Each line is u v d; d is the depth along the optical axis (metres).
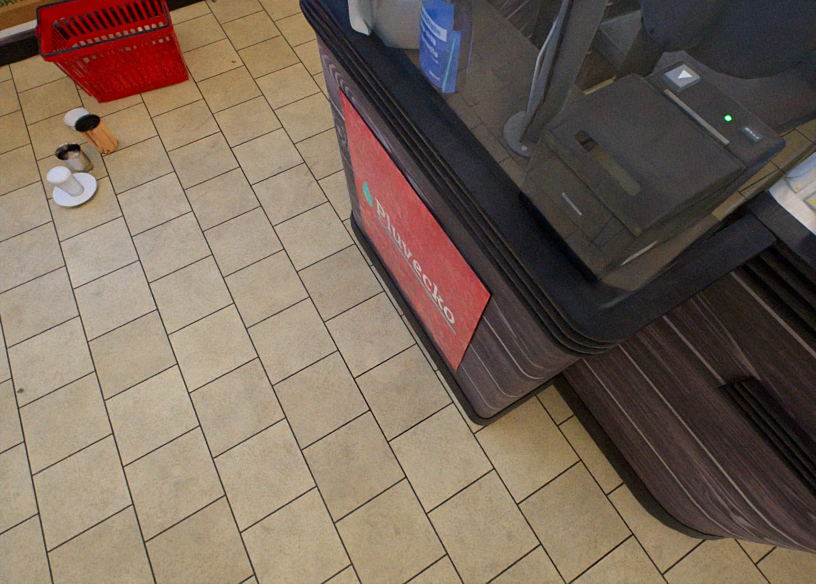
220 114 1.658
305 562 1.038
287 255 1.396
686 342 0.692
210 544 1.053
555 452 1.145
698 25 0.702
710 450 0.766
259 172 1.540
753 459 0.684
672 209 0.361
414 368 1.240
